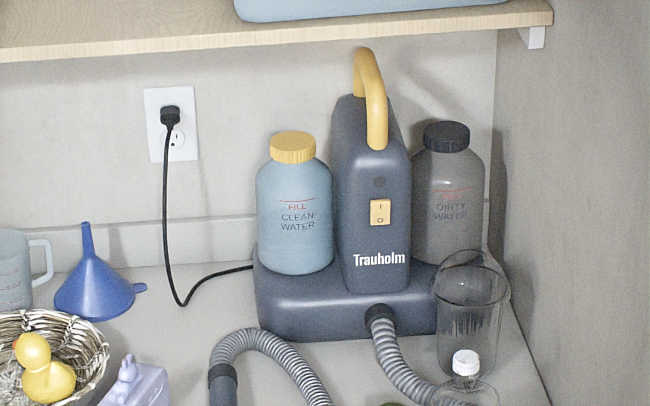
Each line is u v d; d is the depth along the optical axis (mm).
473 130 1882
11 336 1793
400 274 1716
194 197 1926
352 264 1710
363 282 1720
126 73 1826
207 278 1914
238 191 1923
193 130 1866
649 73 1199
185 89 1834
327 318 1741
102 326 1841
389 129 1673
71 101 1846
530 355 1724
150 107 1847
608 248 1361
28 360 1653
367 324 1720
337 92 1848
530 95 1646
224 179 1913
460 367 1467
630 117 1262
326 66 1828
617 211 1322
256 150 1890
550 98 1551
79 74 1826
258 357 1757
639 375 1287
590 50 1378
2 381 1739
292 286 1751
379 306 1726
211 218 1935
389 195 1656
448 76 1839
